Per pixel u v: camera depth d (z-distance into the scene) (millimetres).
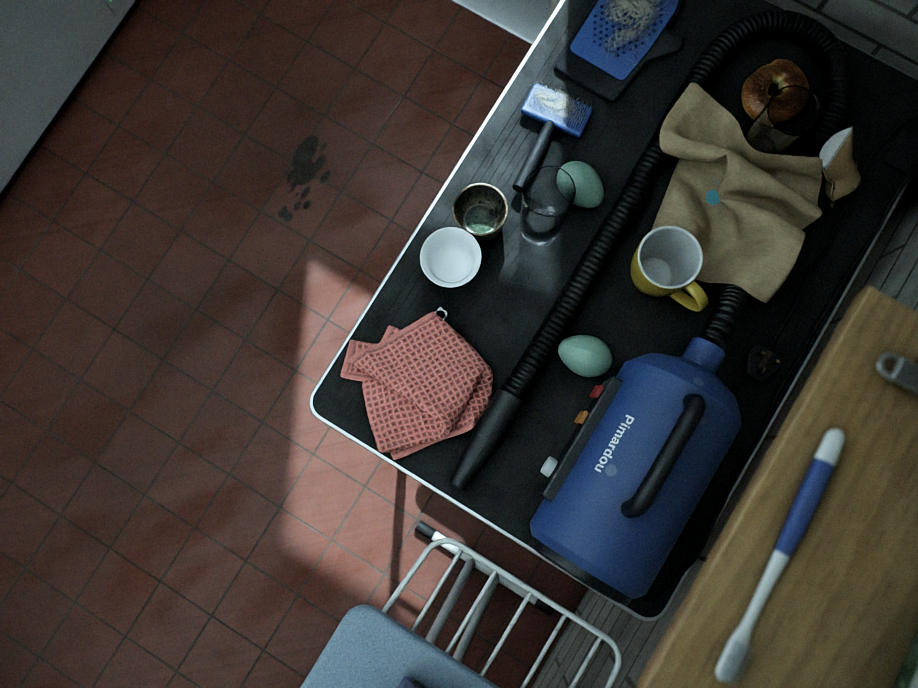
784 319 1122
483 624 1843
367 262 1971
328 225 1987
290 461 1910
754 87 1152
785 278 1047
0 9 1688
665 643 530
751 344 1115
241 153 2021
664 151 1124
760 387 1121
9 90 1830
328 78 2041
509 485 1114
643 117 1182
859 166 1159
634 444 936
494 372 1138
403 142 2010
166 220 2004
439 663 974
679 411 933
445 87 2026
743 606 527
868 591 526
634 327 1139
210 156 2023
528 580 1853
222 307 1968
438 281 1103
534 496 1112
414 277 1161
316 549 1880
